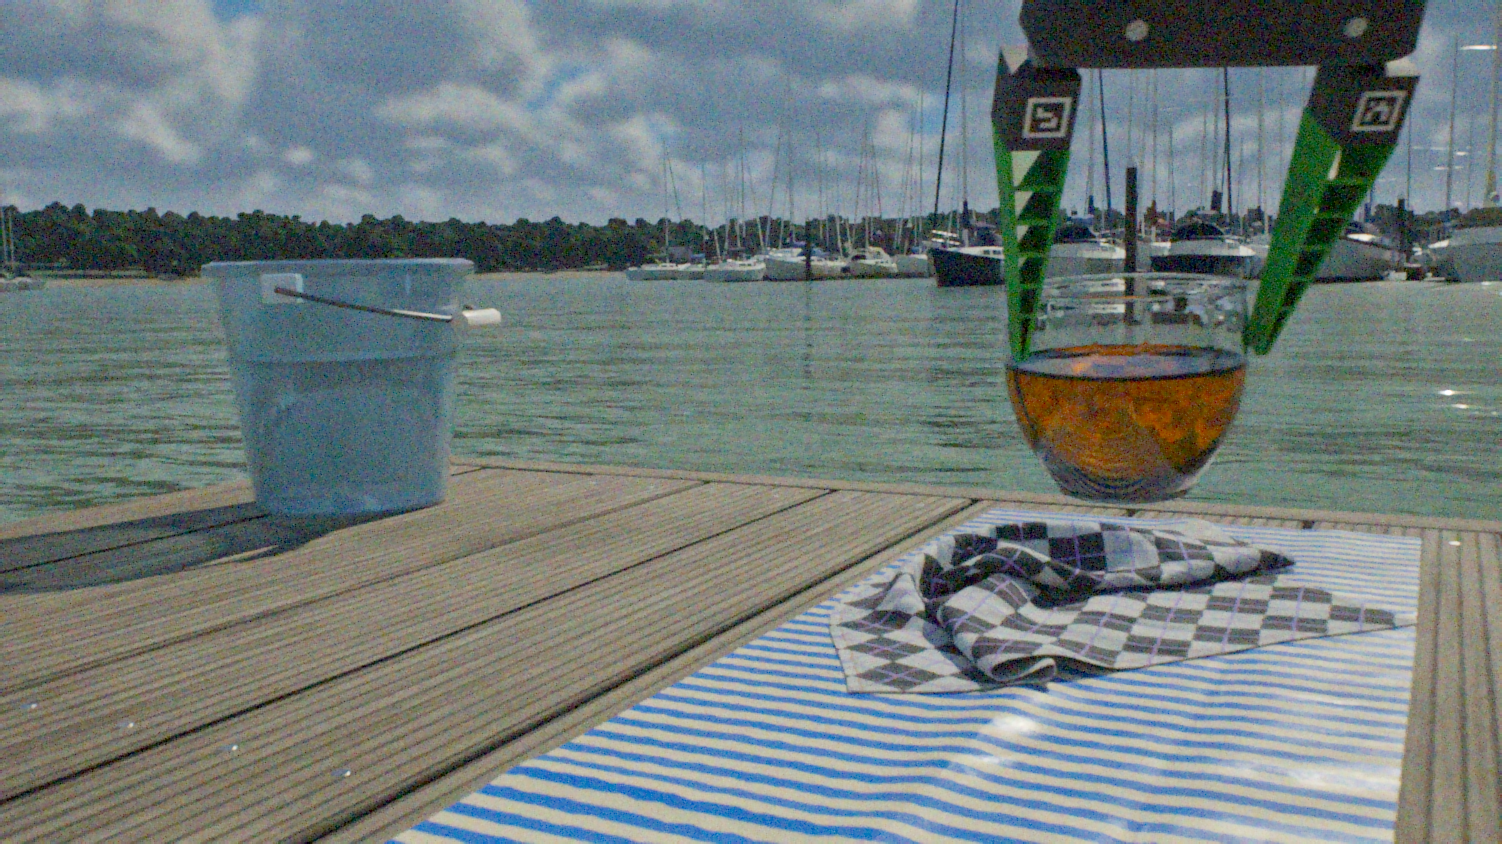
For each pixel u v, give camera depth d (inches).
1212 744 20.24
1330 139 15.90
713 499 43.16
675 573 32.61
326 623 28.44
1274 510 39.47
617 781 18.98
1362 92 15.35
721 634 27.15
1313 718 21.31
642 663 25.24
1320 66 16.09
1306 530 36.05
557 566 33.62
